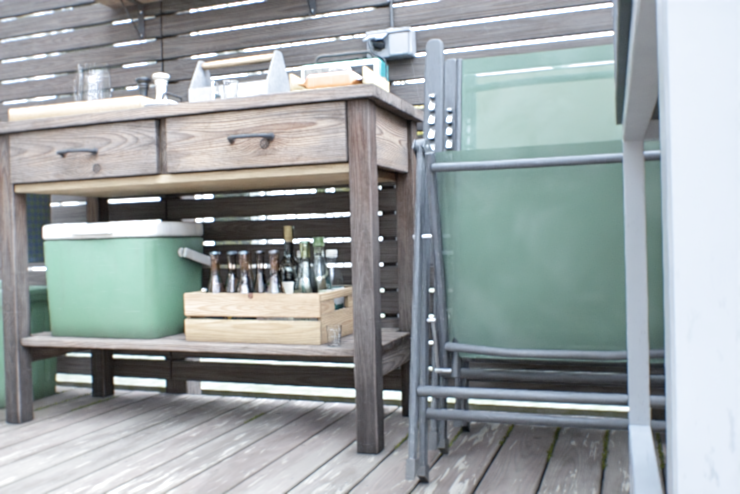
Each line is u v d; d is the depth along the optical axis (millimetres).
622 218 1387
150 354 2496
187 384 2480
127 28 2504
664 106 250
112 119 1951
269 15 2318
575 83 1565
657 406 1306
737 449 242
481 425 1975
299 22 2283
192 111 1865
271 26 2316
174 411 2230
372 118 1748
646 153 1316
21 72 2668
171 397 2435
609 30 1973
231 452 1785
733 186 241
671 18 246
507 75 1617
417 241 1507
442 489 1486
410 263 2075
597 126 1537
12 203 2101
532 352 1447
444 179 1492
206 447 1833
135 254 2024
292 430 1977
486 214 1473
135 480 1590
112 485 1561
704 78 243
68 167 2017
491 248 1484
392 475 1583
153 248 2020
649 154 1314
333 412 2169
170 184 1985
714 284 243
